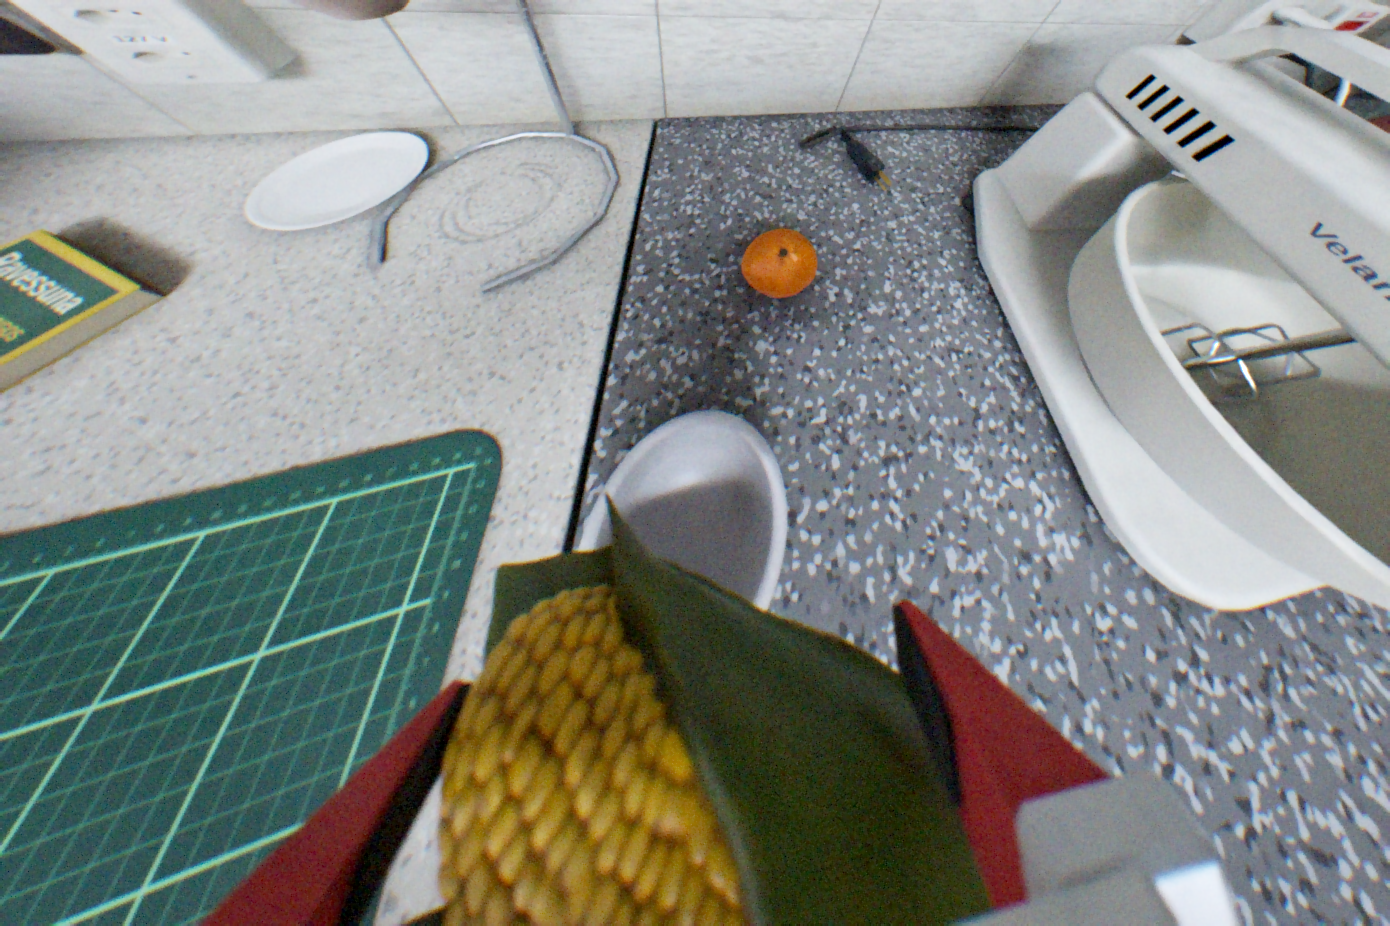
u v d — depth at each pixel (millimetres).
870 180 456
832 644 103
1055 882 56
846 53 459
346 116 404
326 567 207
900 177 465
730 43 418
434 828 163
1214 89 261
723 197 413
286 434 243
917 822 78
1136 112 303
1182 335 328
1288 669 222
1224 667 220
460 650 194
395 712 179
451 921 67
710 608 98
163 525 210
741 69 449
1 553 198
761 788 76
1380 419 264
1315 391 286
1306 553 178
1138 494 253
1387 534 223
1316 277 205
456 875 70
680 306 327
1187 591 225
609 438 260
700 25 394
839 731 86
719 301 334
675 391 284
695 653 89
